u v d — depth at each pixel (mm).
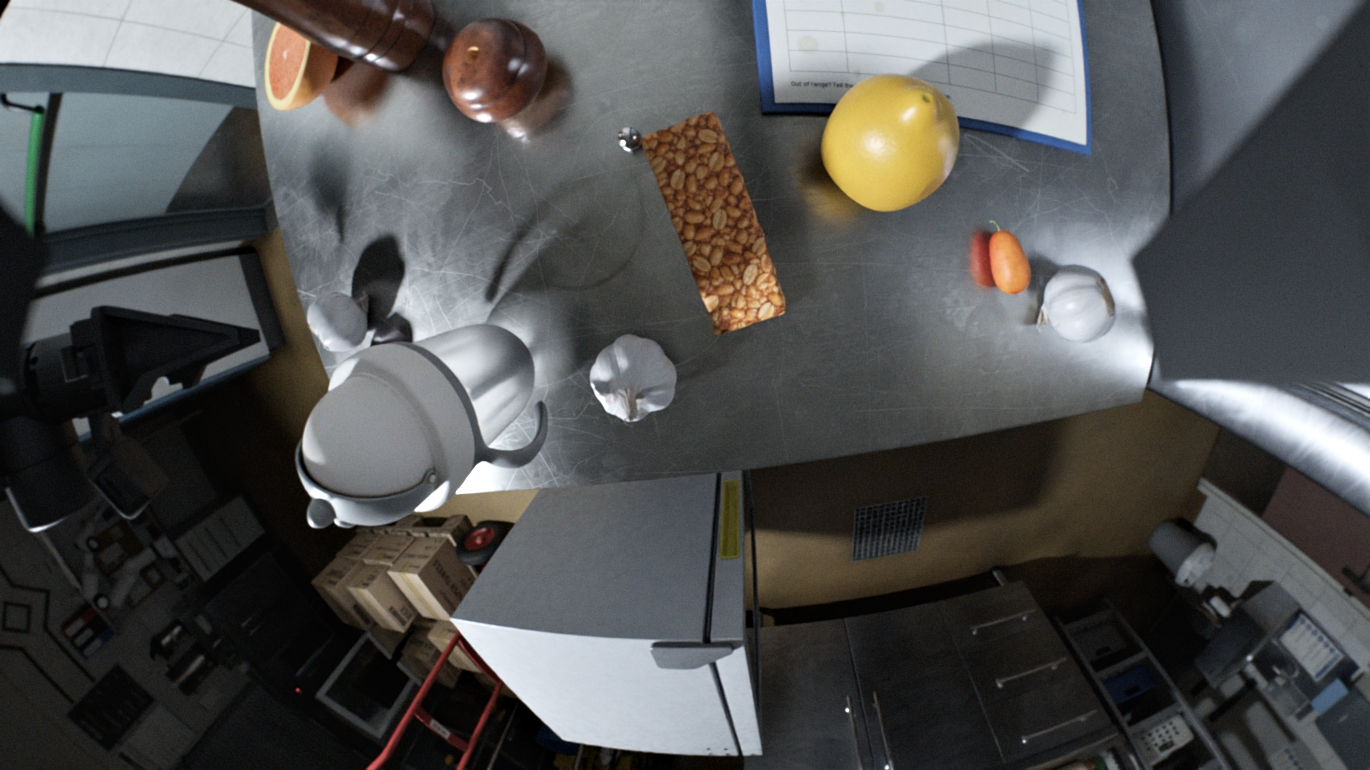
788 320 219
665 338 230
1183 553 1050
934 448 1204
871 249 196
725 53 158
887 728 929
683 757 2680
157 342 100
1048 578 1444
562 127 182
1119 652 1241
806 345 224
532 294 225
